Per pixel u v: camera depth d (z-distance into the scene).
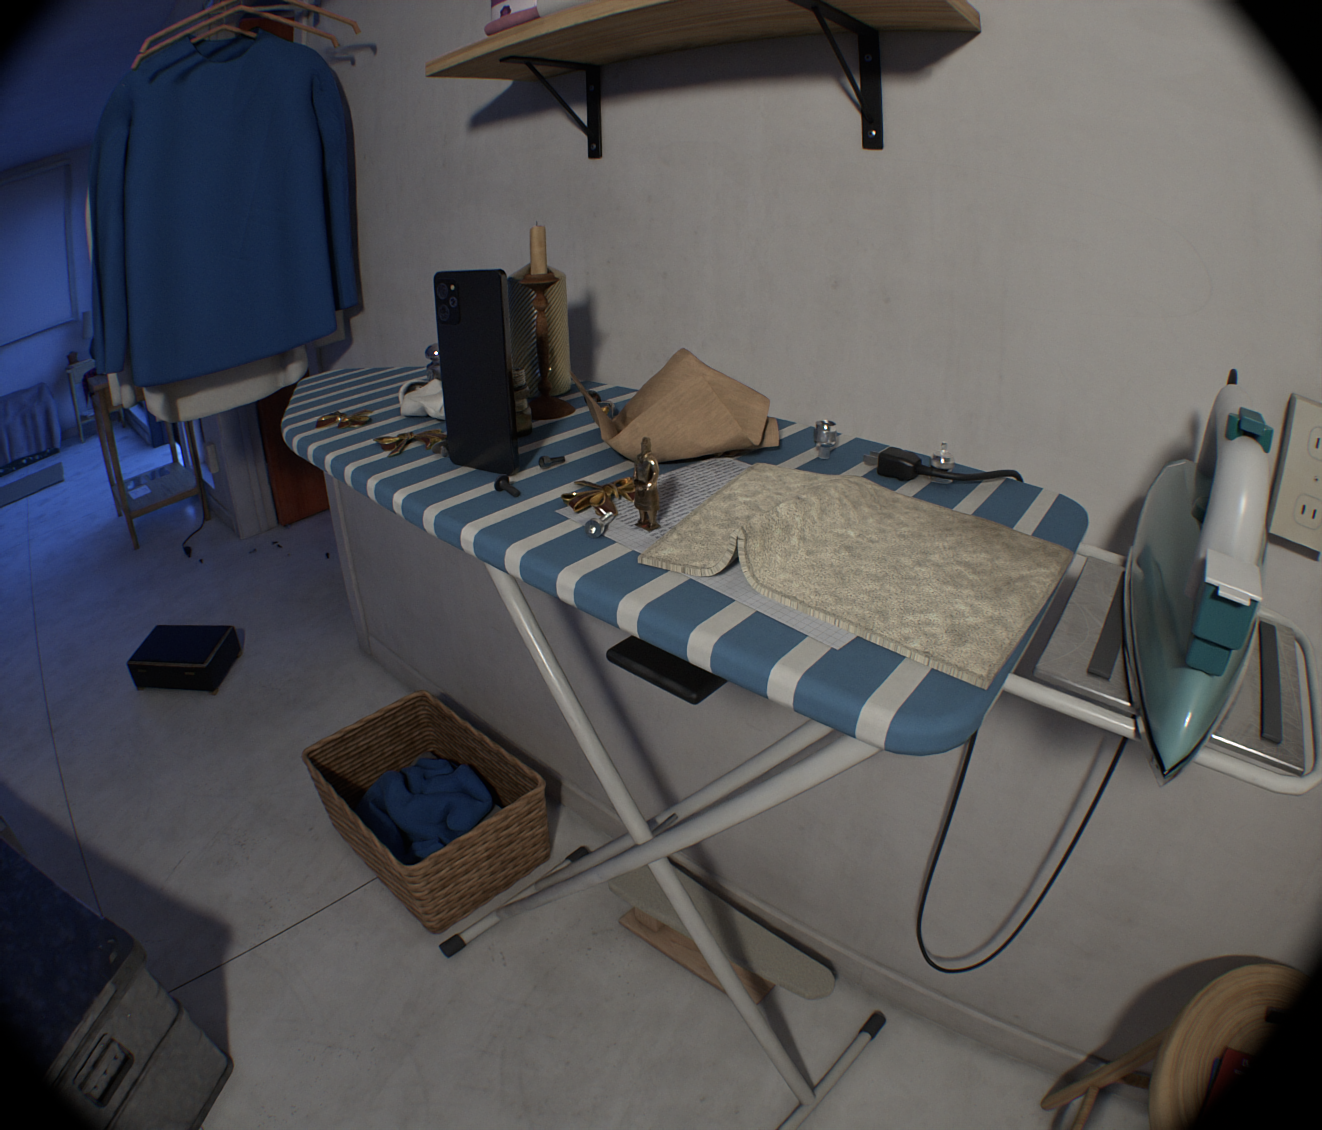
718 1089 0.848
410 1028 0.935
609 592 0.418
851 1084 0.829
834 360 0.734
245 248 1.117
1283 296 0.384
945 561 0.427
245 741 1.564
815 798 0.958
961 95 0.529
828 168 0.655
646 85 0.757
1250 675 0.307
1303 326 0.377
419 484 0.578
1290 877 0.469
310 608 2.146
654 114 0.767
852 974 1.005
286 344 1.246
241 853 1.242
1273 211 0.362
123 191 0.903
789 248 0.721
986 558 0.429
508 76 0.813
